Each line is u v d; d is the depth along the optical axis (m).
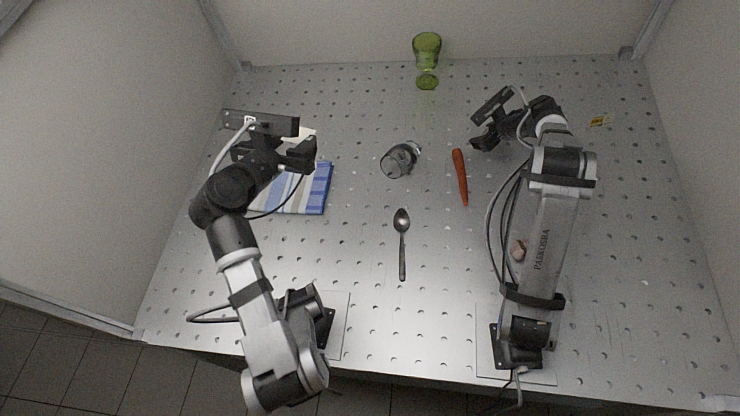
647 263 0.845
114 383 1.802
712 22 0.839
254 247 0.512
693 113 0.890
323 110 1.224
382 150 1.109
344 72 1.297
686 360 0.745
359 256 0.956
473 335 0.825
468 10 1.102
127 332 0.909
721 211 0.790
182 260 1.027
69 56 0.768
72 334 1.959
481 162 1.038
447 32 1.170
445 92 1.184
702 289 0.803
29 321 2.034
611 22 1.078
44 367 1.894
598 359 0.768
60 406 1.787
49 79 0.730
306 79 1.308
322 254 0.974
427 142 1.099
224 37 1.256
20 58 0.679
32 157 0.705
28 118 0.696
